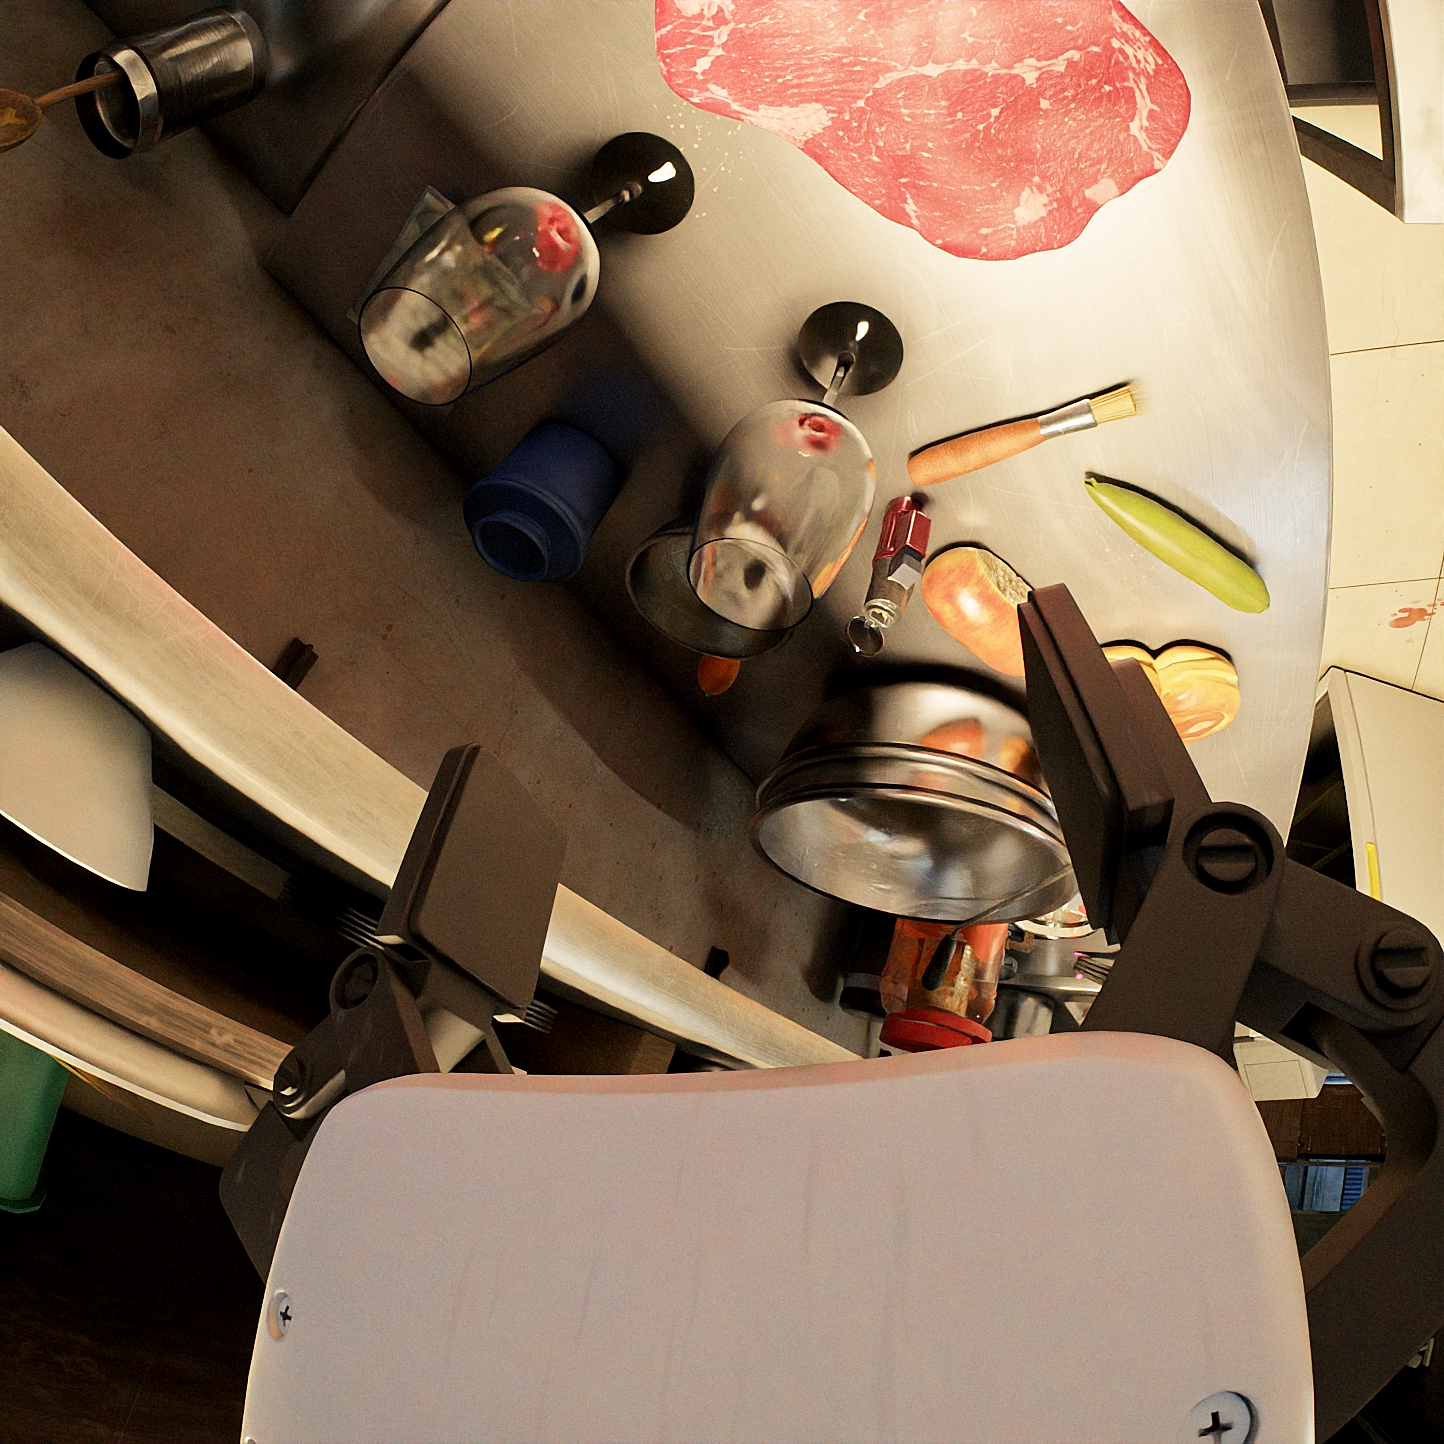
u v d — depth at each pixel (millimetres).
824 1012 1104
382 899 305
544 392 510
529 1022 313
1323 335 255
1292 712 489
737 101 271
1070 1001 1343
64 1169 239
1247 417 320
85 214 321
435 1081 65
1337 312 727
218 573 449
